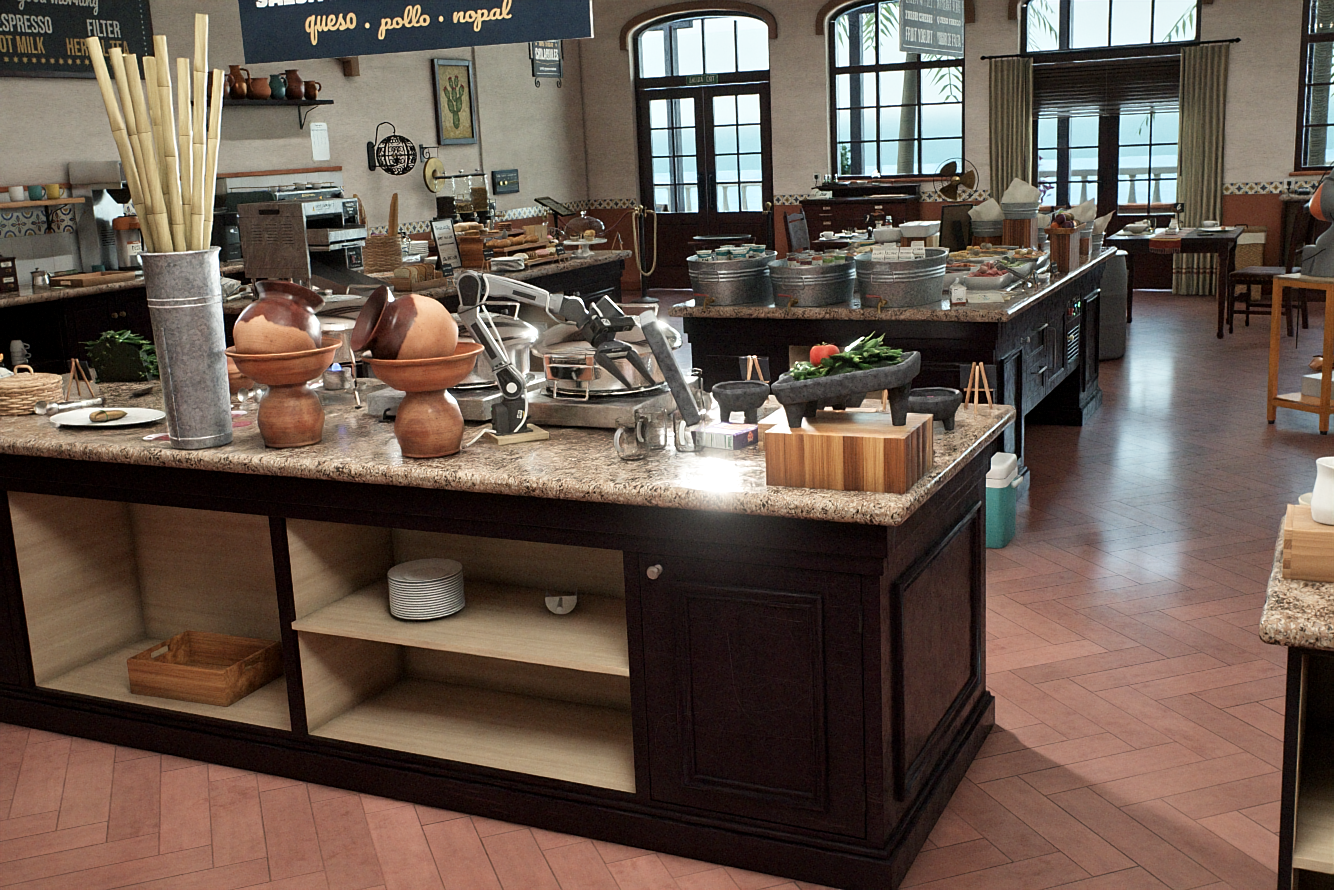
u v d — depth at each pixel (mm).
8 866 3461
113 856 3482
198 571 4521
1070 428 7694
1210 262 12782
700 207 15031
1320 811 2371
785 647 3126
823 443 3004
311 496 3607
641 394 3817
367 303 3508
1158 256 13263
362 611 3824
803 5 13994
